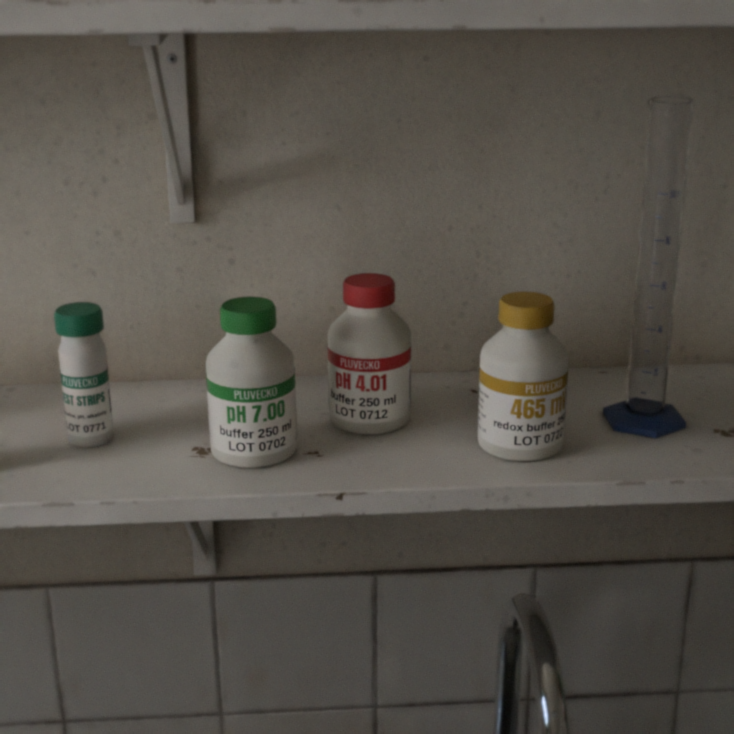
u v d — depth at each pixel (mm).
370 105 947
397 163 966
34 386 1005
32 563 1078
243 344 837
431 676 1146
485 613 1123
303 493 824
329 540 1090
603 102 959
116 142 944
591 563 1114
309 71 934
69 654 1108
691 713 1184
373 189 972
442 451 884
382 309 891
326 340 1018
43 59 916
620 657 1153
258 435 847
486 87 948
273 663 1127
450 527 1094
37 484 838
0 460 873
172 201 952
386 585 1104
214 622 1106
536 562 1115
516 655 1041
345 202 974
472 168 971
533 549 1109
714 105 966
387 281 893
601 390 992
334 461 870
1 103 926
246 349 835
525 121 960
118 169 952
